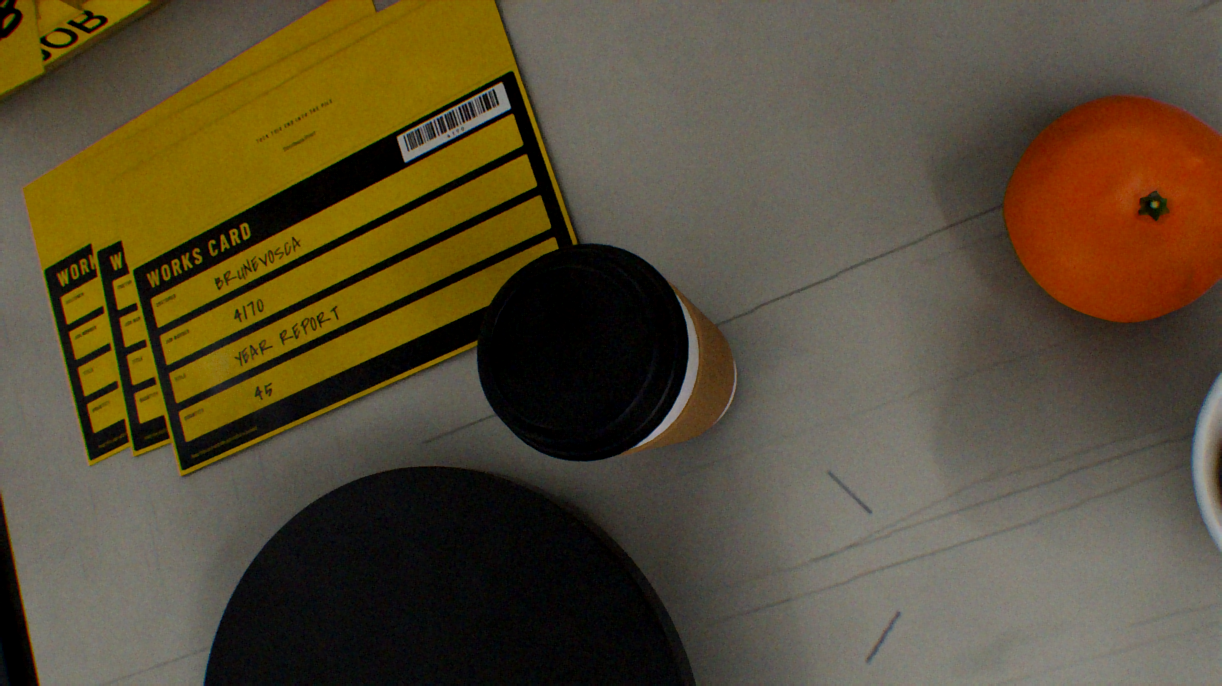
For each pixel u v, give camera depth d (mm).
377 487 448
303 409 515
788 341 440
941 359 419
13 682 1723
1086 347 401
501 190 489
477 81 499
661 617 406
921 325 423
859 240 434
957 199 422
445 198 499
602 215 473
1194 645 380
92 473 559
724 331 450
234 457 529
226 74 551
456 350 490
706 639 441
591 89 480
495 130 493
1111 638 390
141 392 551
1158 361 393
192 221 549
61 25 545
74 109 587
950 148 425
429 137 505
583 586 413
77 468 563
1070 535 398
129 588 544
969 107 424
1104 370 399
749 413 443
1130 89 404
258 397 525
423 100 508
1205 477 286
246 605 465
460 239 494
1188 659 381
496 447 481
